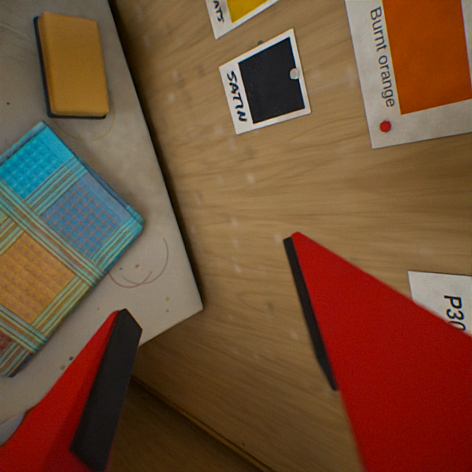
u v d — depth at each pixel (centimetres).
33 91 45.6
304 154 38.2
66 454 5.7
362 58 30.6
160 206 55.7
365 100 31.6
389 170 32.3
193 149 51.3
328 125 35.1
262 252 48.2
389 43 28.7
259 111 40.3
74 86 45.2
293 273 6.8
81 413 6.3
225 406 71.8
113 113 51.3
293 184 40.6
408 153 30.6
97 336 7.9
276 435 61.6
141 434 91.3
